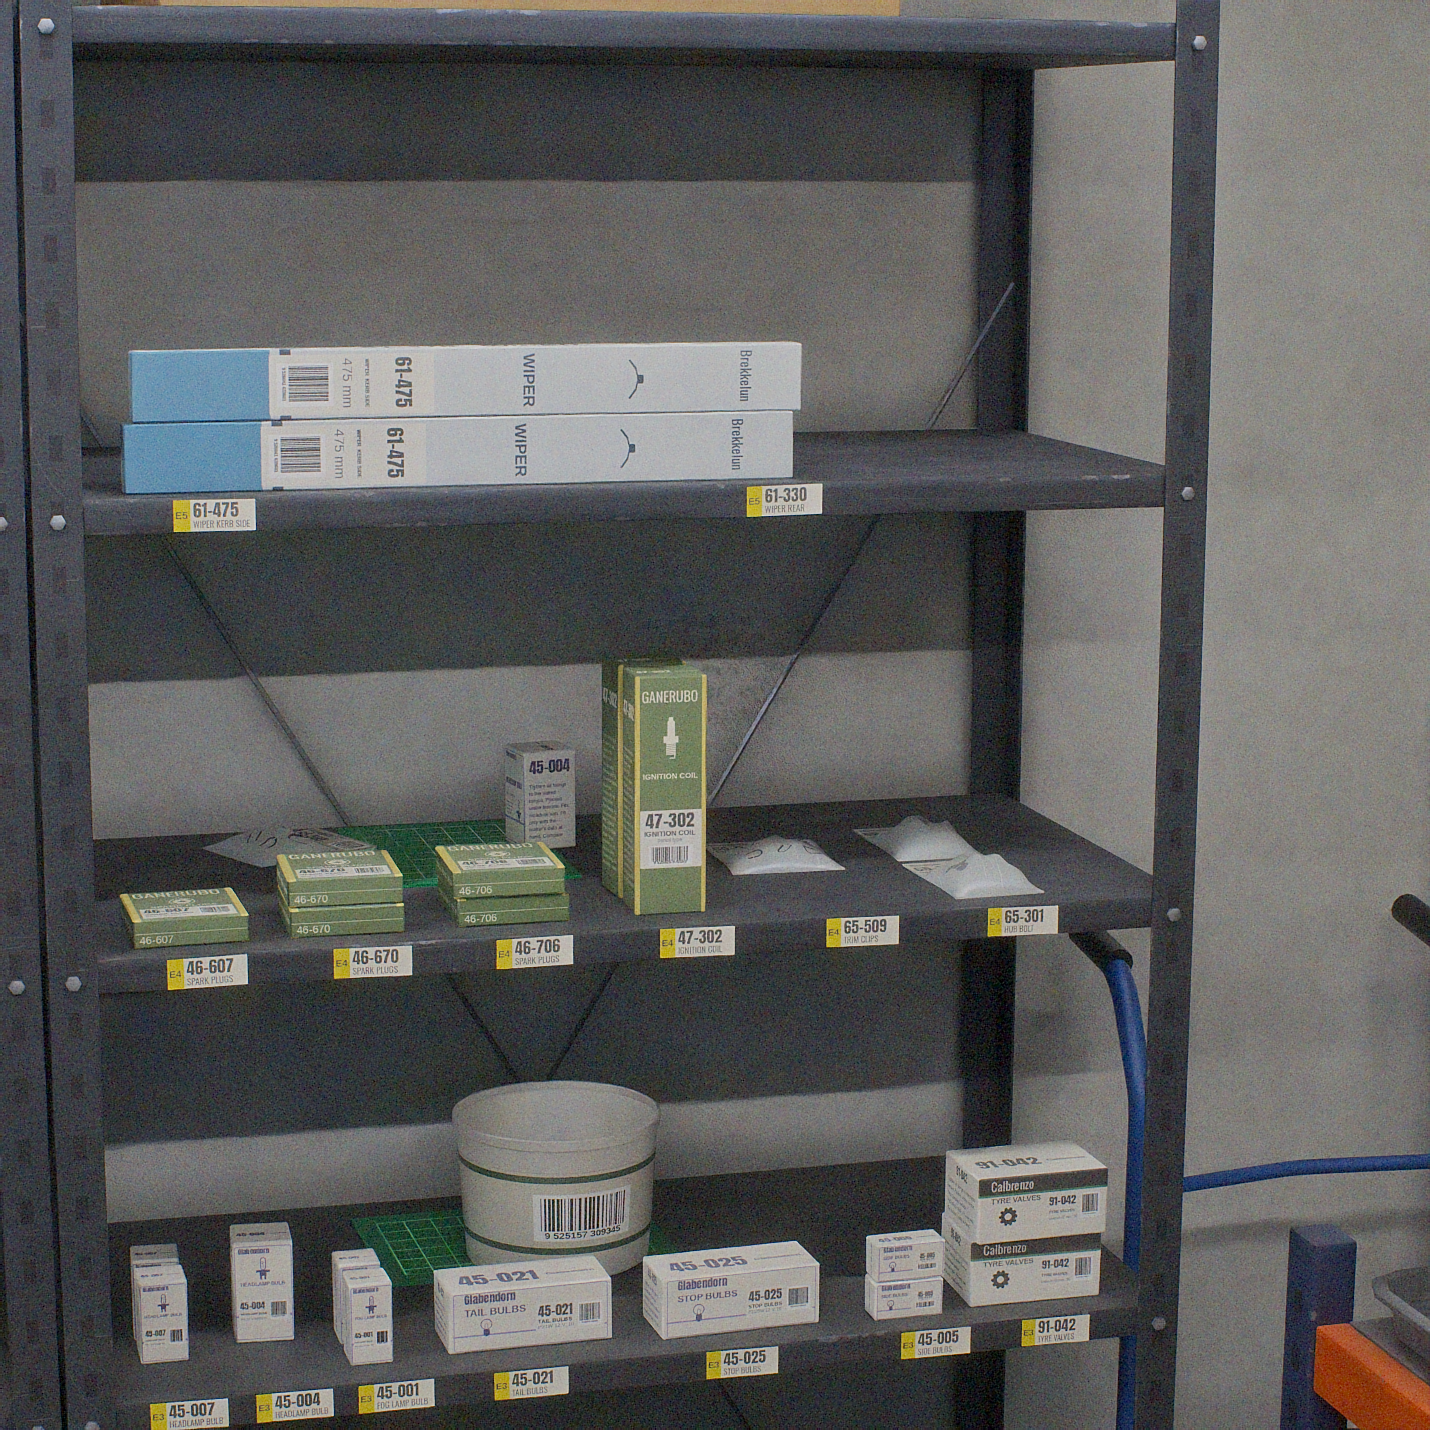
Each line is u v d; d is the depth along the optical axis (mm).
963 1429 3162
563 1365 2552
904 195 2934
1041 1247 2690
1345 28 3026
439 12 2334
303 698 2862
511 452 2432
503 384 2421
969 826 2893
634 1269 2773
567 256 2857
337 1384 2503
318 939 2460
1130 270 3009
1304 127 3032
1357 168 3055
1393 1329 2551
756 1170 3066
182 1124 2901
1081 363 3011
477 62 2756
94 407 2765
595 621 2925
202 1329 2618
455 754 2911
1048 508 2537
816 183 2909
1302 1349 2579
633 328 2886
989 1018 3089
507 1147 2700
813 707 2998
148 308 2763
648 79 2849
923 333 2963
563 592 2912
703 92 2865
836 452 2725
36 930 2368
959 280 2963
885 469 2578
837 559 2979
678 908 2552
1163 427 3046
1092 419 3025
